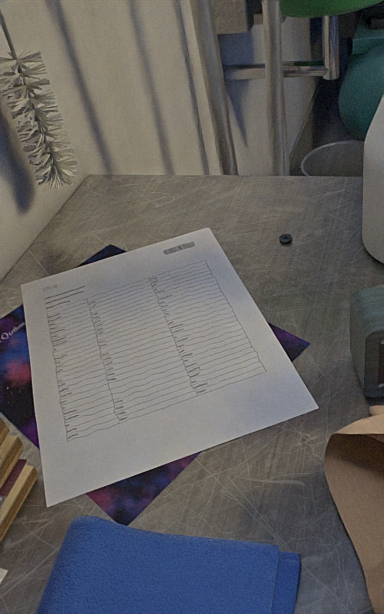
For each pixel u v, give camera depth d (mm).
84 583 363
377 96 1997
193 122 1171
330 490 392
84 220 722
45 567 396
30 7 669
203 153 1239
